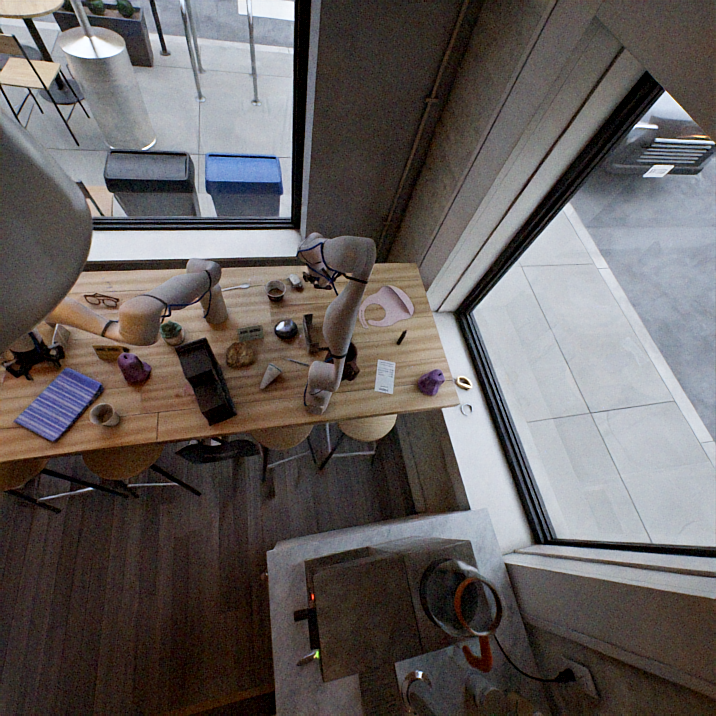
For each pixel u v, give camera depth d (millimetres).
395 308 1660
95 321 857
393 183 1907
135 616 1828
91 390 1262
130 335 851
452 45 1349
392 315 1639
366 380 1472
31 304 524
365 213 2066
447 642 838
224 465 2219
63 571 1862
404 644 820
